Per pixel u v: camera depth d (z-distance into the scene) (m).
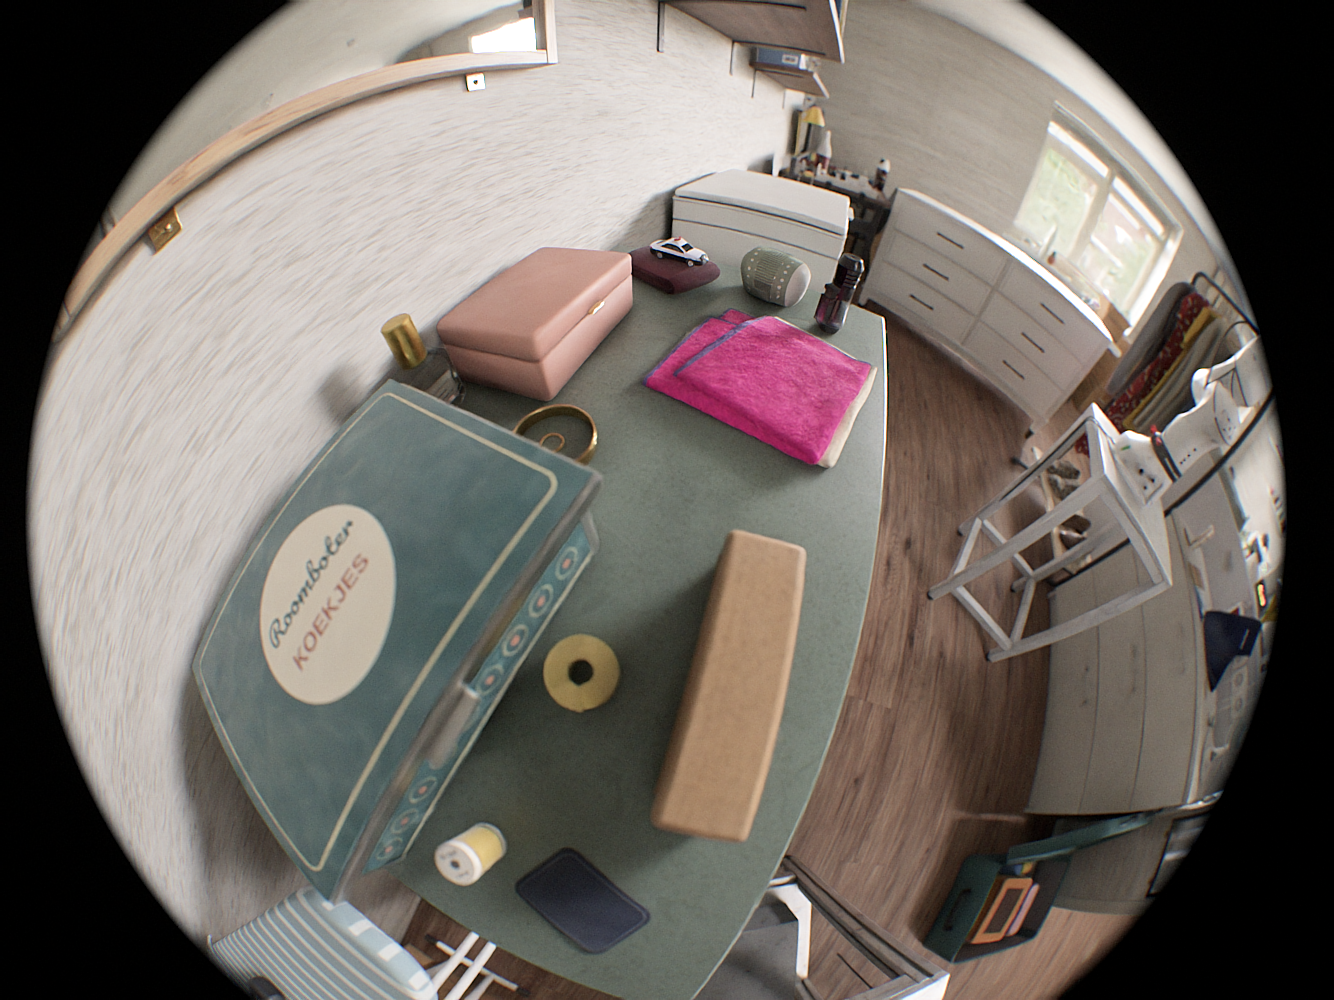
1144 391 0.498
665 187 0.554
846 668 0.205
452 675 0.130
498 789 0.168
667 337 0.361
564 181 0.341
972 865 0.511
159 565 0.095
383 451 0.186
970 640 0.947
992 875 0.413
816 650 0.212
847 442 0.296
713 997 0.321
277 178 0.084
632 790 0.172
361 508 0.167
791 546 0.210
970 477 1.285
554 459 0.182
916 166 1.487
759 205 0.505
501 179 0.264
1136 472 0.353
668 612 0.225
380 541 0.158
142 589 0.078
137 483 0.071
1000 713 0.807
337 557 0.152
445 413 0.200
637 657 0.211
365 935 0.067
